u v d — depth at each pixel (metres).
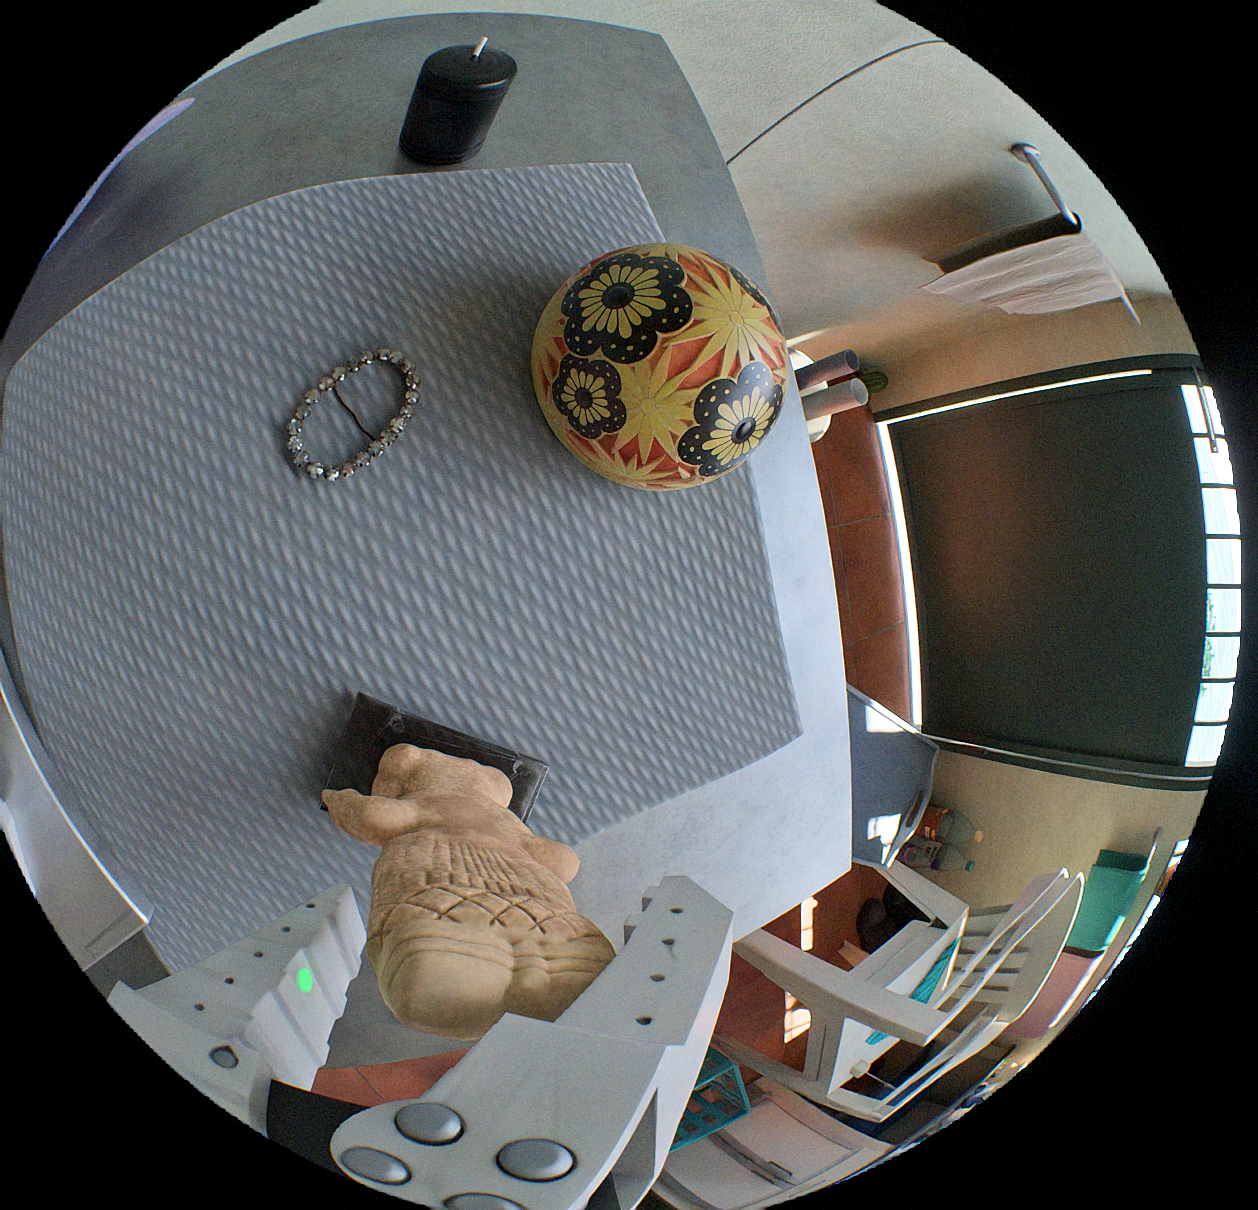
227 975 0.052
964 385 1.100
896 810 1.138
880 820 1.114
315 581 0.160
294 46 0.127
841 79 0.239
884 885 1.482
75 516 0.122
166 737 0.137
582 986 0.067
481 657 0.181
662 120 0.211
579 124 0.194
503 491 0.184
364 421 0.165
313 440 0.159
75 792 0.116
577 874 0.196
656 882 0.209
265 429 0.152
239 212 0.139
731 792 0.223
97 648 0.126
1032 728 1.082
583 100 0.194
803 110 0.305
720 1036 1.226
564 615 0.192
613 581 0.199
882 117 0.293
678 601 0.210
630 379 0.148
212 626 0.146
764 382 0.155
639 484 0.183
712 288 0.144
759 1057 1.035
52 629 0.117
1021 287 0.494
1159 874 0.511
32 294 0.087
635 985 0.062
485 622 0.182
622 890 0.203
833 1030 0.783
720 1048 1.167
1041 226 0.349
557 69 0.188
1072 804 0.931
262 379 0.150
